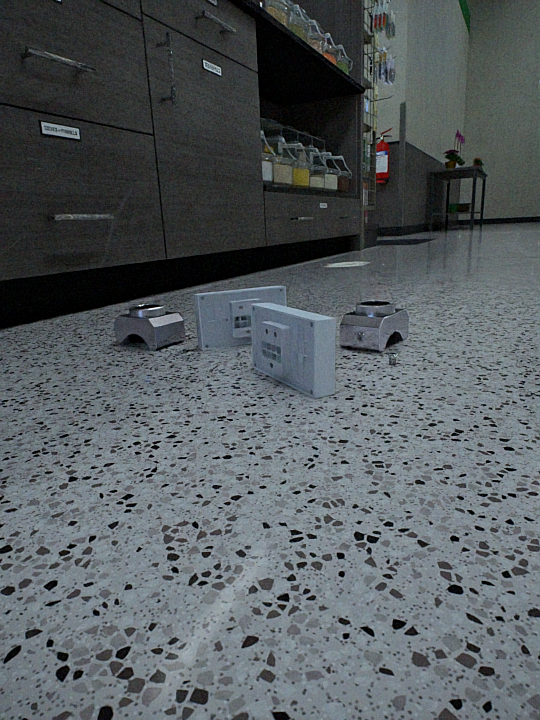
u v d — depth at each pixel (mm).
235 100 1589
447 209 7454
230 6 1519
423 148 5819
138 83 1196
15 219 937
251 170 1718
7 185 917
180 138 1357
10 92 907
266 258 2023
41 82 962
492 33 8441
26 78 933
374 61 2990
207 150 1475
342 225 2629
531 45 8237
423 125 5704
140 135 1217
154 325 739
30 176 958
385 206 5148
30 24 931
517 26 8257
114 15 1111
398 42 4695
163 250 1332
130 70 1169
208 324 731
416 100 5256
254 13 1617
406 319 727
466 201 9311
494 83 8616
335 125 2804
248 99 1660
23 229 954
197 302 720
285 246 2062
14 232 938
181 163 1370
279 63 2132
